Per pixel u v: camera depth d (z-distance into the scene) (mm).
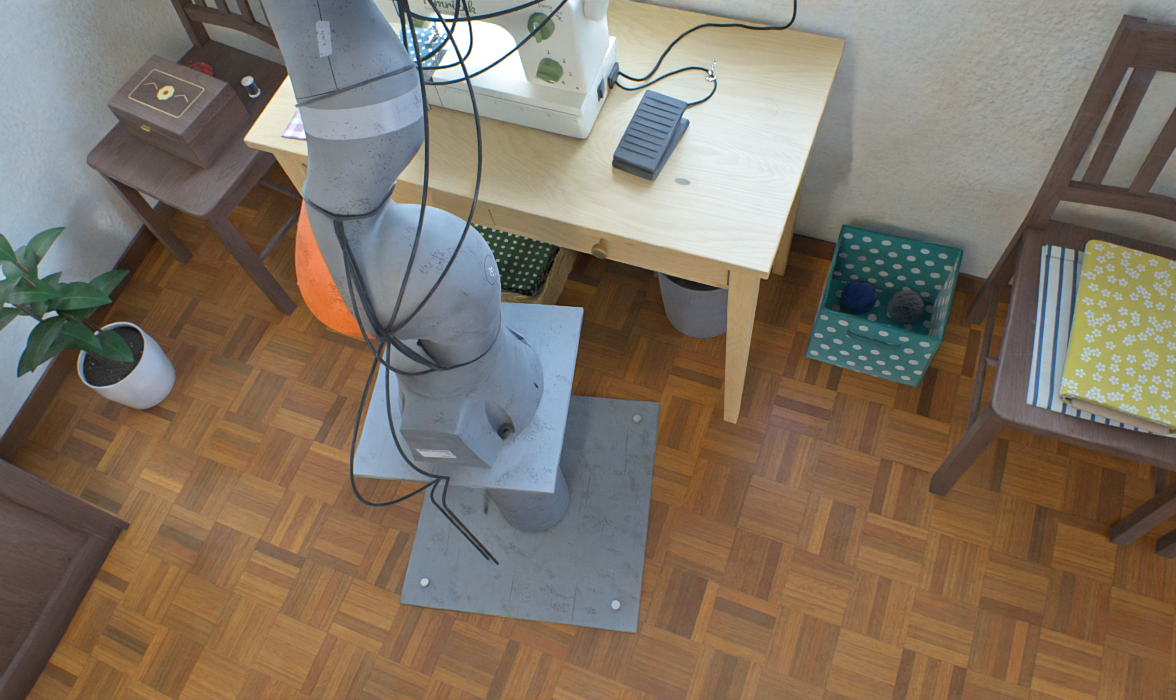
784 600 1788
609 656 1773
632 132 1420
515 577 1858
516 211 1429
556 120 1446
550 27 1280
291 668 1828
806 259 2174
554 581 1845
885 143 1755
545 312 1435
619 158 1414
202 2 2005
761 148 1429
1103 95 1345
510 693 1759
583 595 1824
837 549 1826
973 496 1847
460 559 1890
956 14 1429
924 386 1979
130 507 2047
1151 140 1493
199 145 1877
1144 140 1499
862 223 2006
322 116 885
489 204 1442
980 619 1727
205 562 1962
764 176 1401
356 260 979
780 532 1855
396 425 1365
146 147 1983
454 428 1190
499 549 1891
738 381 1763
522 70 1452
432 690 1778
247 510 2012
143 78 1923
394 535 1945
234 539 1981
